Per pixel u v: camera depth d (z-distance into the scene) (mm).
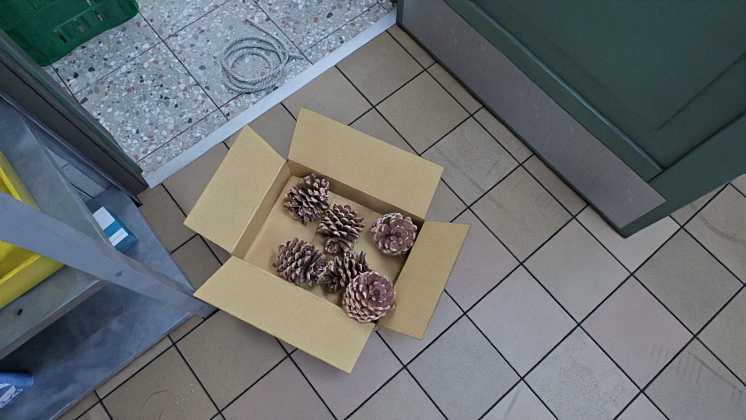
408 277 1134
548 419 1161
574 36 1004
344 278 1156
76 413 1158
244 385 1181
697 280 1273
